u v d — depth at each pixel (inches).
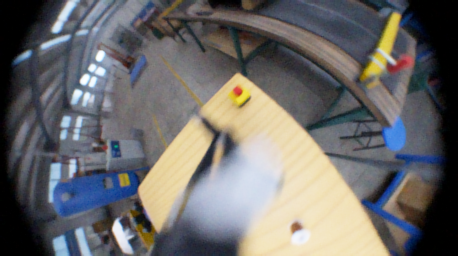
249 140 14.46
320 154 10.49
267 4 14.74
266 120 13.93
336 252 5.83
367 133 21.35
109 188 33.68
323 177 9.82
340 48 8.90
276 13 13.62
